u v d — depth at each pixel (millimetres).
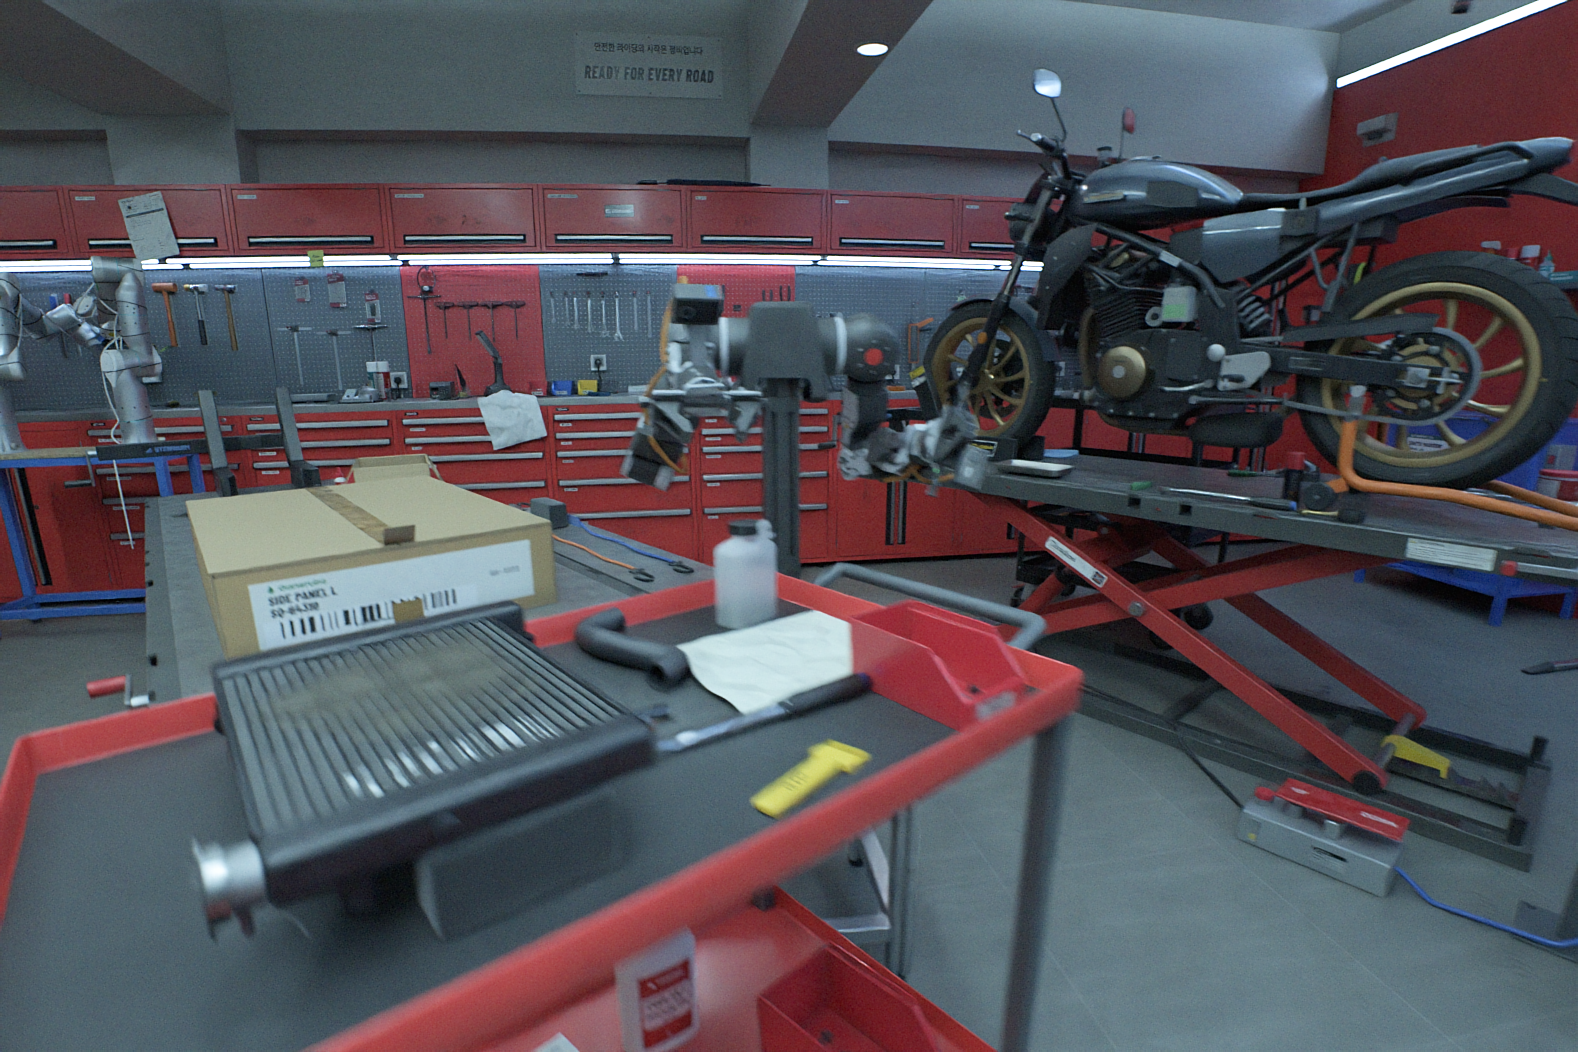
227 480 2332
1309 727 2019
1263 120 4418
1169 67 4249
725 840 573
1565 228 3309
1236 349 2123
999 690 756
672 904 475
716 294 1039
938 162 4355
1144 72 4233
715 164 4162
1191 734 2279
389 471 2083
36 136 3525
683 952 1000
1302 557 2029
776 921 1275
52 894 499
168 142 3521
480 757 516
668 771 671
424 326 4097
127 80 3046
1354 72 4311
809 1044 916
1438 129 3847
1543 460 3089
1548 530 1713
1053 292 2470
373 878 442
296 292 3926
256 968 441
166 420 3586
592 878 529
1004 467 2564
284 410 2733
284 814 448
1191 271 2173
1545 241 3394
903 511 4360
